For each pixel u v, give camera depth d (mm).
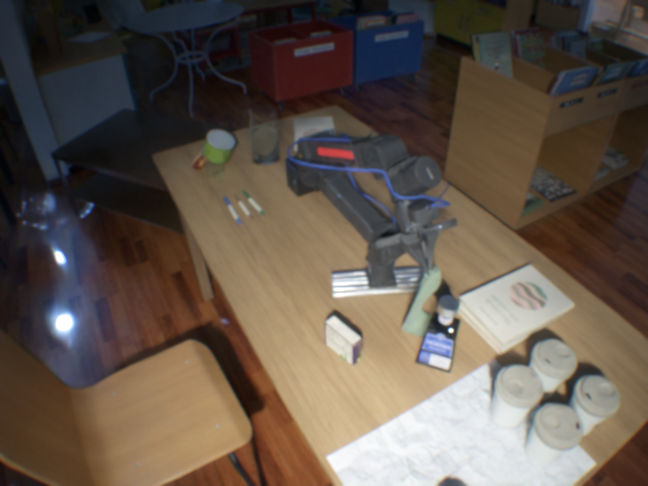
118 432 1138
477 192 2586
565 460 776
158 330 1971
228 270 1178
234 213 1345
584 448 791
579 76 1915
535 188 2687
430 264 885
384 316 1057
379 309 1074
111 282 2197
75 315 2030
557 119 2037
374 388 914
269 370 949
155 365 1305
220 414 1189
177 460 1086
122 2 5340
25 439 826
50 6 2488
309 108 3678
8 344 988
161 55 4924
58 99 2665
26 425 862
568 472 758
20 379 952
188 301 2102
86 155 2290
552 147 2767
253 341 1006
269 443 1581
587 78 1971
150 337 1941
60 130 2784
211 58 4321
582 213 2591
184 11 3504
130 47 5269
